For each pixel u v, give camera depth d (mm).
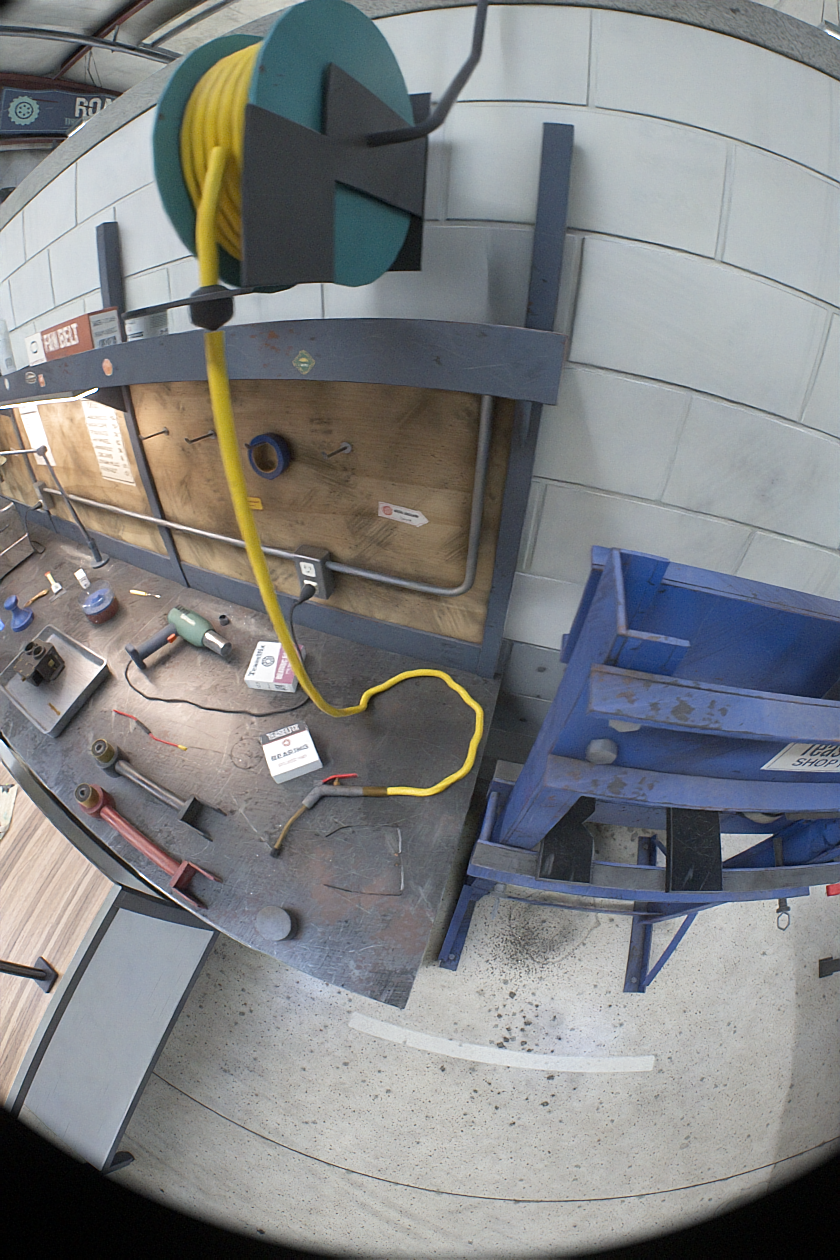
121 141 396
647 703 247
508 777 684
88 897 424
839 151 214
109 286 582
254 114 144
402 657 978
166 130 162
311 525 828
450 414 615
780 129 237
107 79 1228
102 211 508
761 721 229
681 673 411
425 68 315
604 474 635
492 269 498
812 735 213
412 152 344
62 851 477
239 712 801
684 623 372
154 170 179
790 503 553
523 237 459
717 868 490
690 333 470
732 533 621
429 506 724
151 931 714
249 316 621
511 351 320
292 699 850
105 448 887
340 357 360
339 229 300
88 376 451
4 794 509
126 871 849
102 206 498
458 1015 790
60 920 355
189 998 668
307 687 591
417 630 921
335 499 771
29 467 1086
